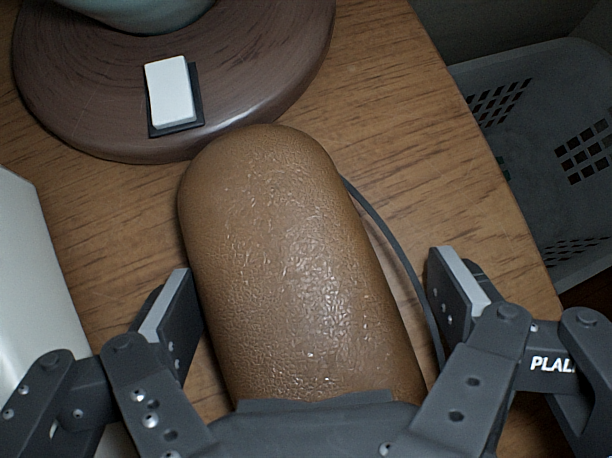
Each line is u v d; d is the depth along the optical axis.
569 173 0.825
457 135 0.178
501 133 0.886
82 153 0.167
